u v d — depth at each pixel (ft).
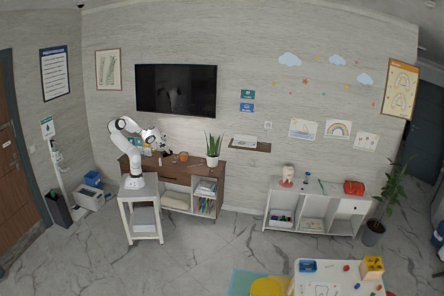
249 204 9.608
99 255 6.988
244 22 6.918
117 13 7.602
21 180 6.266
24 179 6.417
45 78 6.884
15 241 5.715
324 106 7.390
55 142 7.347
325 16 6.201
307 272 5.068
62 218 7.550
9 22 4.500
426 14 3.749
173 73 7.932
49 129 7.281
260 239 8.362
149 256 7.327
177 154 9.298
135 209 8.377
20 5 4.333
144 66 8.052
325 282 4.715
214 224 9.086
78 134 9.386
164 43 7.761
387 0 4.166
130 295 5.750
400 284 5.458
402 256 6.637
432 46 7.434
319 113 7.526
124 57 8.286
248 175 9.078
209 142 8.899
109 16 7.707
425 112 10.860
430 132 10.794
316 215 9.026
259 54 7.243
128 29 7.795
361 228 8.544
